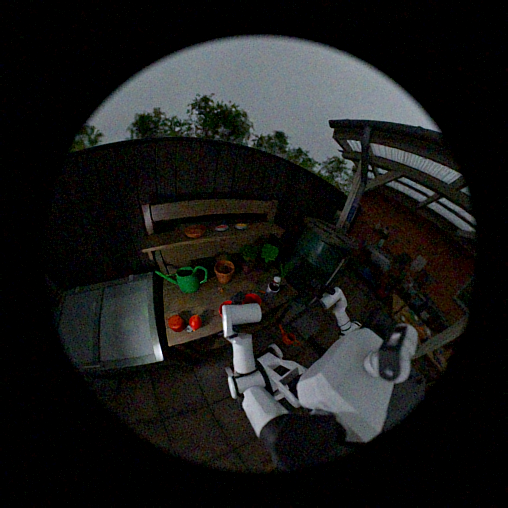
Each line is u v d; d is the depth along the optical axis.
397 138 0.286
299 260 1.038
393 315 0.798
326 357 0.227
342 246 0.731
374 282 2.273
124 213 0.405
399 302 0.993
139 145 0.265
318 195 1.249
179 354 0.703
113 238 0.414
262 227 0.834
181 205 0.544
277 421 0.091
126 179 0.321
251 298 0.701
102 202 0.276
